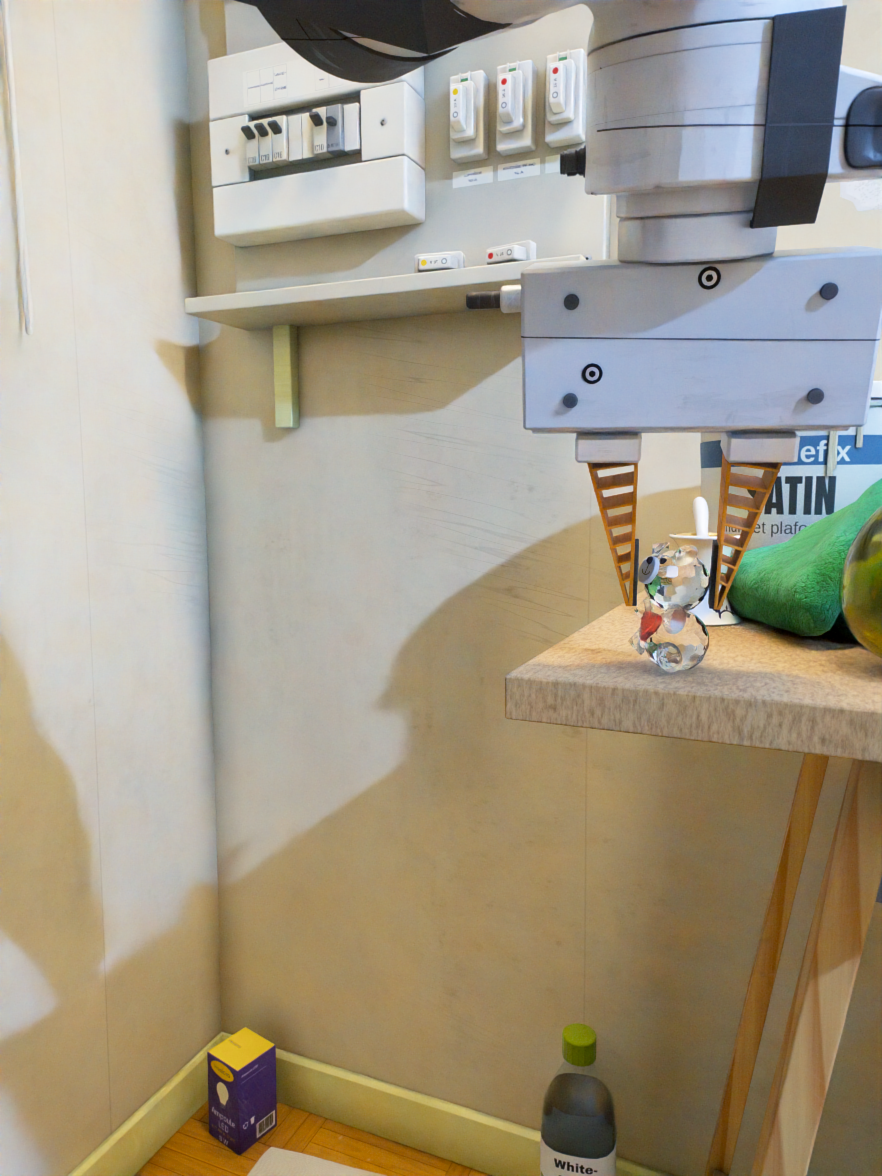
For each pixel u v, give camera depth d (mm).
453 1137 1057
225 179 970
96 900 978
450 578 989
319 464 1043
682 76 282
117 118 960
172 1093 1103
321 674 1074
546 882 980
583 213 863
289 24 309
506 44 877
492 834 1002
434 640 1005
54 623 905
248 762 1135
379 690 1043
